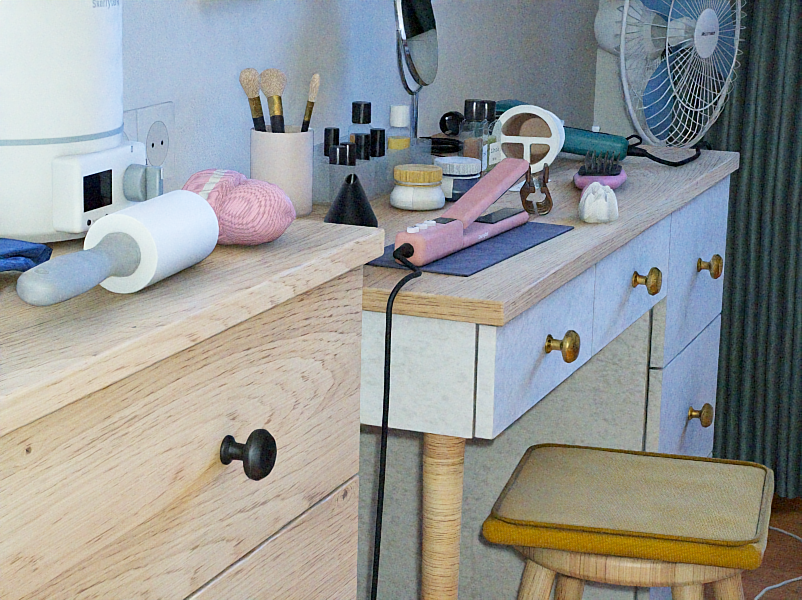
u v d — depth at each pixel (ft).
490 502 8.432
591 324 6.868
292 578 4.539
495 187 6.673
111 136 4.504
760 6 10.857
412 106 8.318
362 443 8.609
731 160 8.791
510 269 6.216
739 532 6.517
